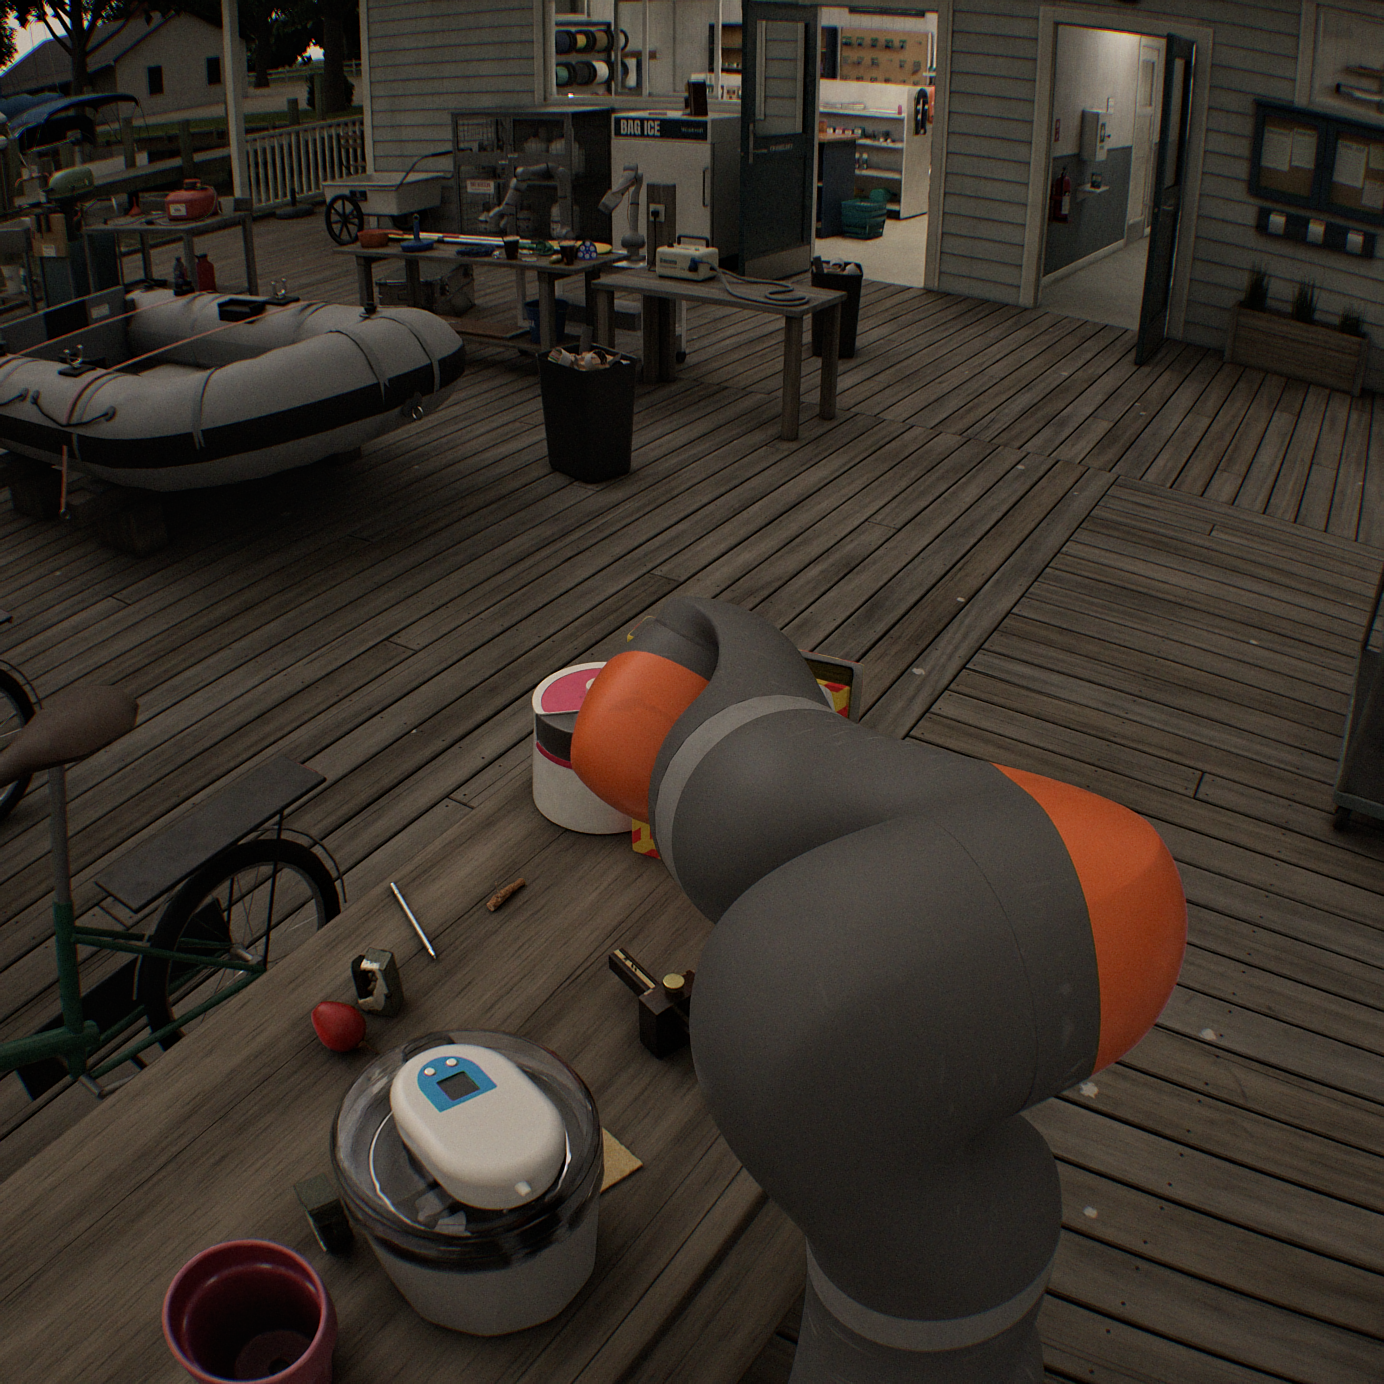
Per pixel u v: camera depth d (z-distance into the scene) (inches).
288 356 145.48
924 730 128.95
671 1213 40.88
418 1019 48.93
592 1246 37.10
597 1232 40.11
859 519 177.31
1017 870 17.31
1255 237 261.47
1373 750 113.57
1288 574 165.44
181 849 75.86
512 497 184.07
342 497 185.57
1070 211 336.65
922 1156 17.56
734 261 333.43
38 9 1283.79
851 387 235.21
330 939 52.93
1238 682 138.65
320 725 129.18
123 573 163.38
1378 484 202.48
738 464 196.17
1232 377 259.03
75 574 163.74
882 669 139.99
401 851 110.96
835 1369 22.64
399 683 136.78
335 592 156.76
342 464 198.32
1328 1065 86.11
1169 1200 76.87
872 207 379.08
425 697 134.31
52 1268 36.53
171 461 146.82
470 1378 34.72
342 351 146.92
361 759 123.81
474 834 59.75
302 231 426.05
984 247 304.25
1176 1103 84.24
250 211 275.10
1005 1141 21.12
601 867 57.70
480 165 352.17
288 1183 41.22
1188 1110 83.54
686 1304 38.60
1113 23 252.43
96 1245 37.73
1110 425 220.89
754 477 191.35
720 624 30.42
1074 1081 17.75
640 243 231.94
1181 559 168.33
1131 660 142.45
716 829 23.70
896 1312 20.54
